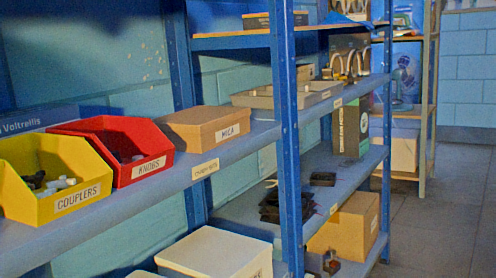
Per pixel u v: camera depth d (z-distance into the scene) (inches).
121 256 37.72
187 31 40.01
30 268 17.16
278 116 36.49
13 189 18.67
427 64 91.40
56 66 31.03
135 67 37.56
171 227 43.19
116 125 27.65
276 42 34.85
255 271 35.15
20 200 18.59
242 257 34.88
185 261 34.90
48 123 25.53
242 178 54.30
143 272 33.70
